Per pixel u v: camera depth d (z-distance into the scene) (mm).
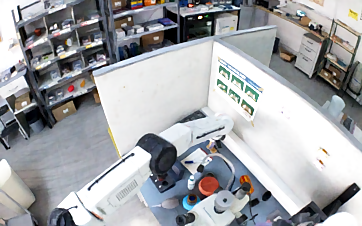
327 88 2895
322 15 2528
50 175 1756
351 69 2578
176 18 2655
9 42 1603
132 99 930
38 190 1597
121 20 2286
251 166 995
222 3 2807
